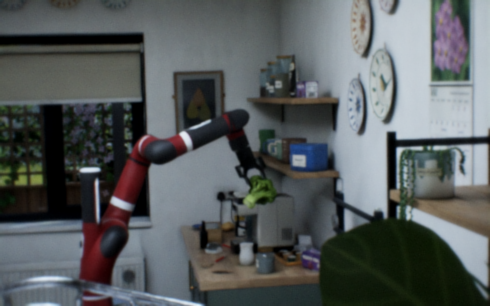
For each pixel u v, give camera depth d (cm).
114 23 451.0
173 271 467.2
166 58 457.0
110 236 305.4
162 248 465.2
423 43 235.0
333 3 337.9
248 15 462.3
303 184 408.9
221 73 460.3
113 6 448.6
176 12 455.8
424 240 45.5
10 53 449.7
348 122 321.1
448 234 221.3
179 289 468.6
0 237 450.5
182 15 456.5
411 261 43.6
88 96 460.0
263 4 463.1
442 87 220.7
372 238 44.5
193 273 443.5
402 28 252.7
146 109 468.9
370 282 40.7
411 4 243.8
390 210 181.5
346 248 43.1
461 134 209.0
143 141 322.3
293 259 352.9
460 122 209.4
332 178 347.5
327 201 358.2
